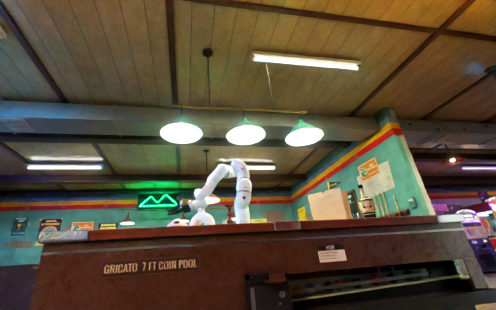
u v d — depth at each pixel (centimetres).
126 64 269.0
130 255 115.5
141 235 118.1
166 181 566.5
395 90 346.0
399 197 355.5
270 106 358.4
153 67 275.7
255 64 282.8
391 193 369.3
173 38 241.5
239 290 117.8
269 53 264.0
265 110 242.6
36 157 446.3
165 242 120.6
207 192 183.4
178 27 233.5
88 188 612.3
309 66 292.0
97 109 316.1
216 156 498.9
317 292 135.2
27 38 232.3
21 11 209.2
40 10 209.7
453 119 433.2
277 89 325.4
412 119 422.6
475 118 435.8
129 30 232.6
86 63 263.8
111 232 116.3
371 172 408.8
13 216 573.0
